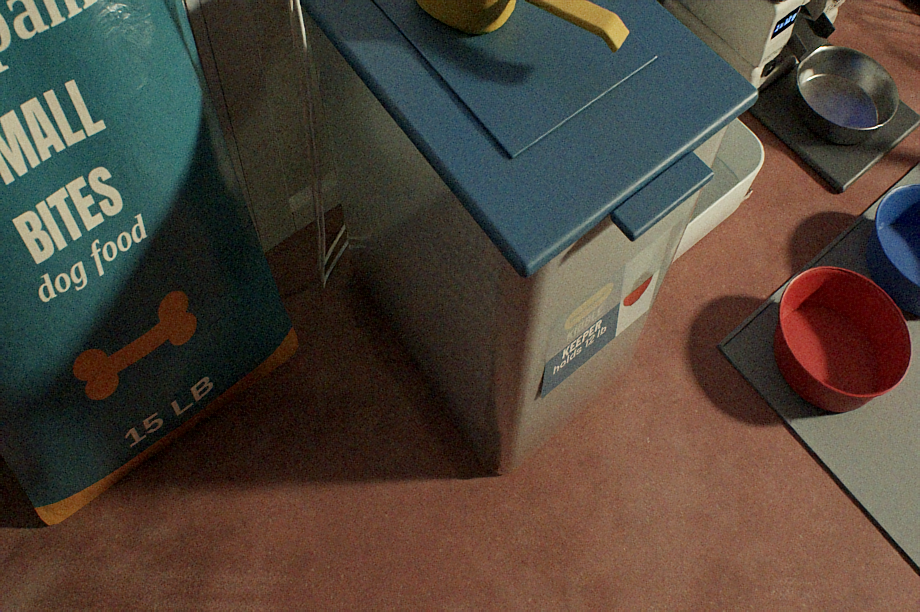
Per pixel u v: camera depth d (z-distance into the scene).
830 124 1.083
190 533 0.860
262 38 0.855
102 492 0.882
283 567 0.843
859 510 0.871
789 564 0.843
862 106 1.139
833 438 0.910
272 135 0.921
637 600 0.826
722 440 0.911
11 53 0.588
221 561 0.846
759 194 1.082
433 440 0.911
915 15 1.254
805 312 0.983
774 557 0.847
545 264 0.576
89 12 0.608
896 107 1.088
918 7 1.263
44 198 0.633
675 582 0.834
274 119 0.935
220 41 0.799
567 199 0.591
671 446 0.907
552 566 0.843
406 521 0.866
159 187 0.689
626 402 0.934
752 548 0.851
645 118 0.629
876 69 1.131
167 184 0.694
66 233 0.655
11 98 0.597
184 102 0.691
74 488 0.831
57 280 0.666
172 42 0.670
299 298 1.004
